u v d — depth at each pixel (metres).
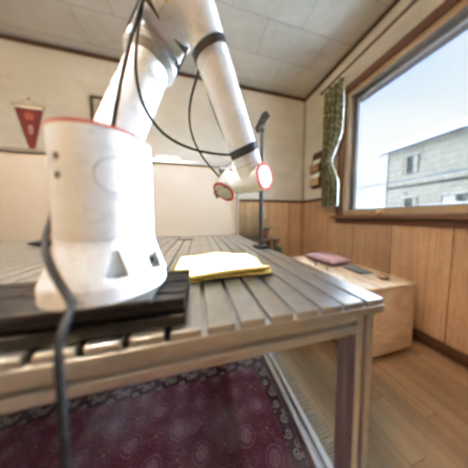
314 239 2.110
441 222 1.001
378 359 0.976
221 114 0.393
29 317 0.172
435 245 1.039
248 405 0.733
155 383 0.830
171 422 0.673
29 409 0.719
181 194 1.264
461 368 0.917
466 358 0.918
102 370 0.200
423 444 0.611
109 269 0.202
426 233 1.079
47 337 0.186
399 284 0.966
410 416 0.697
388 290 0.947
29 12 1.283
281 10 1.273
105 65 1.647
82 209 0.188
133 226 0.220
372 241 1.412
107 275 0.201
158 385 0.820
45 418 0.687
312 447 0.447
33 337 0.182
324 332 0.283
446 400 0.757
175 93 1.825
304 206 2.293
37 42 1.497
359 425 0.325
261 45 1.532
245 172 0.452
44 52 1.522
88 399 0.758
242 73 1.830
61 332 0.142
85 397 0.766
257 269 0.401
